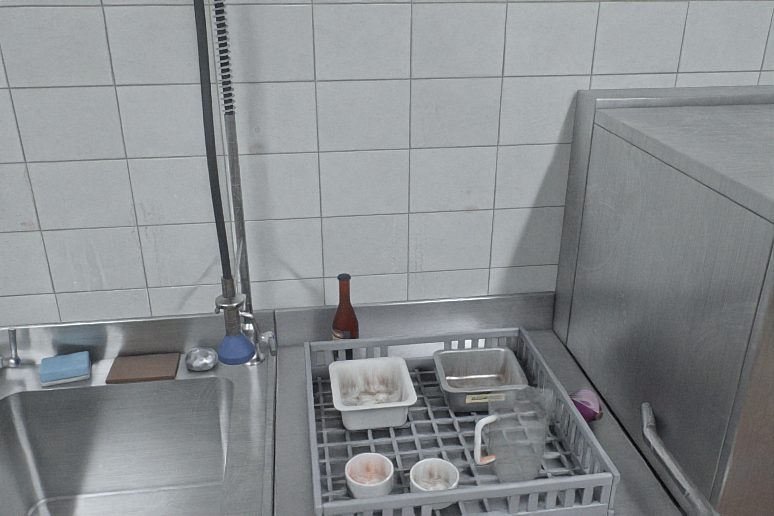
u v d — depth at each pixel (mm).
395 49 1459
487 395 1407
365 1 1412
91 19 1357
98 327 1606
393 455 1309
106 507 1617
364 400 1463
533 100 1545
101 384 1548
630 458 1324
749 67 1582
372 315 1692
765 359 984
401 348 1688
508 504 1140
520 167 1606
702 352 1110
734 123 1331
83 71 1394
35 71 1382
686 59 1554
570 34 1496
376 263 1656
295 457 1326
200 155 1495
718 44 1550
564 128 1582
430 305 1702
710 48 1552
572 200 1604
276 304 1664
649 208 1253
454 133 1551
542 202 1650
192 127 1468
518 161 1599
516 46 1491
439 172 1584
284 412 1455
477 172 1597
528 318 1756
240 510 1201
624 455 1332
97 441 1599
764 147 1170
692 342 1138
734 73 1583
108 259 1561
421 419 1433
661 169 1204
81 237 1532
